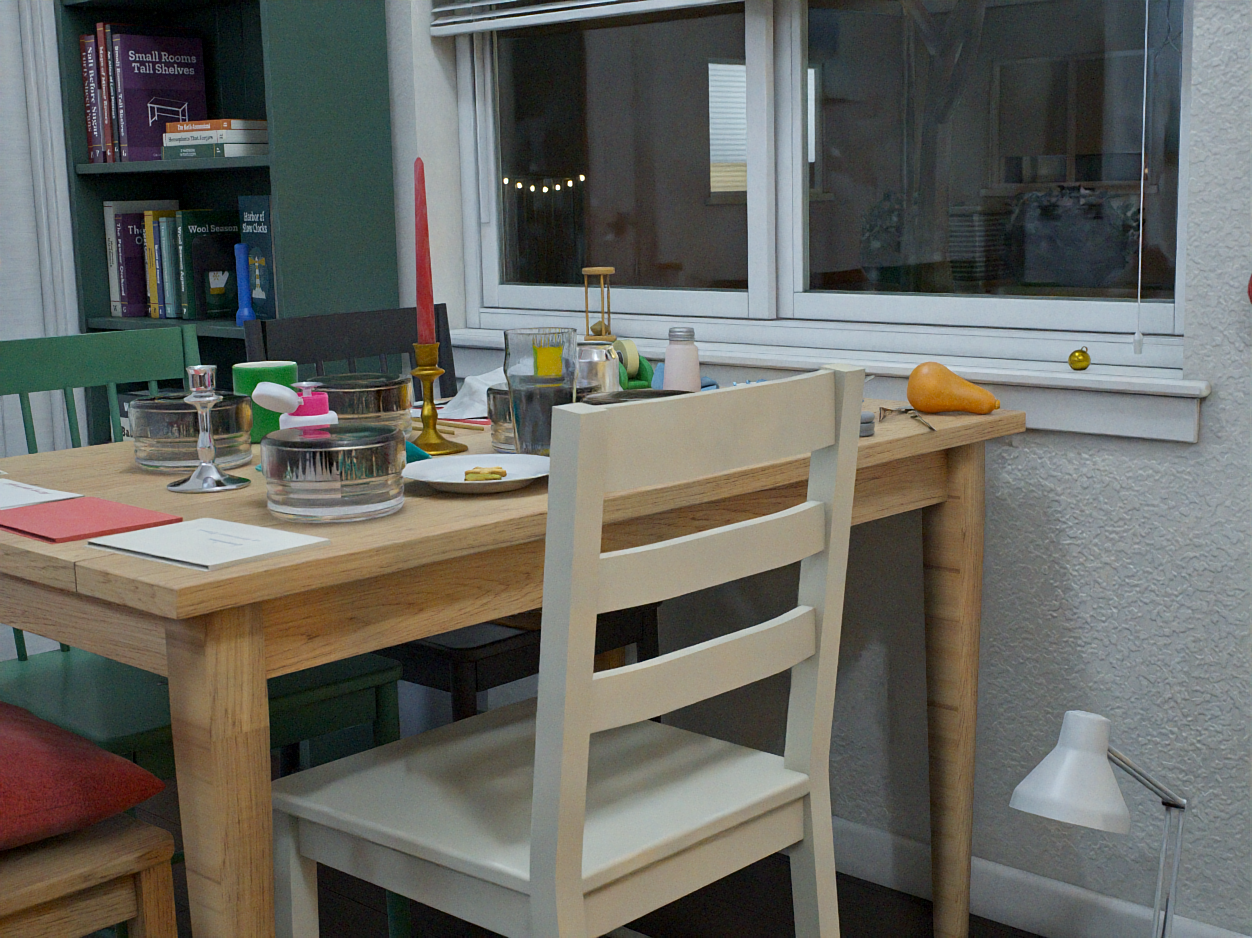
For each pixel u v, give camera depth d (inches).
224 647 57.69
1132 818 91.61
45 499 70.44
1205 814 88.67
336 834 68.45
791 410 63.76
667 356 96.38
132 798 65.26
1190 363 85.91
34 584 66.41
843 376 66.19
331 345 104.92
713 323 112.50
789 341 108.27
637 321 117.12
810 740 69.77
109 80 133.56
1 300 138.36
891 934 96.64
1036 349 96.23
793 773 70.29
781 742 108.01
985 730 97.31
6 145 137.45
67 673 87.87
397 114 125.51
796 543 65.80
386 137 125.11
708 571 61.89
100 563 58.37
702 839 65.29
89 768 64.22
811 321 108.49
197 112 137.42
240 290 126.84
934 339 100.80
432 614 65.16
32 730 65.32
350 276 123.96
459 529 62.94
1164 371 89.82
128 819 66.97
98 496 71.58
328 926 99.53
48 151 137.66
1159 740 89.90
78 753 64.70
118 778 64.82
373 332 107.28
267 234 127.25
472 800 68.08
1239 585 85.71
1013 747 96.17
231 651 57.90
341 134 122.22
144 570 57.10
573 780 59.10
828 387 66.05
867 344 104.16
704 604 110.97
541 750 59.05
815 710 69.44
